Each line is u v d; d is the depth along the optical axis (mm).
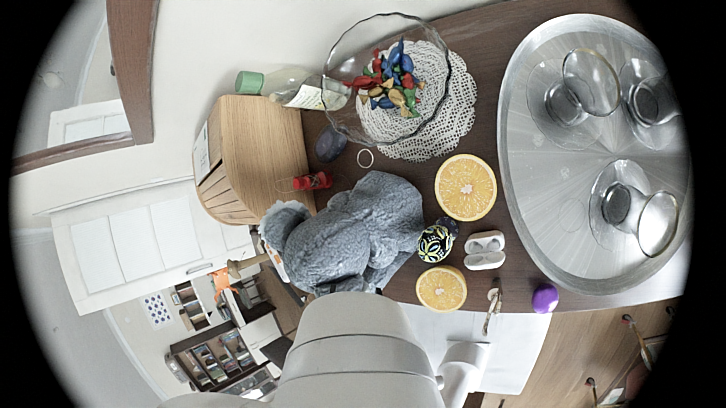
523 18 125
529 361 276
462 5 178
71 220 390
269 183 357
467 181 212
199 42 175
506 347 323
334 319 101
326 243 200
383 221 252
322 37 264
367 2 189
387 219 252
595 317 466
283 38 243
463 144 240
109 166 363
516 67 154
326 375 55
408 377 55
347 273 209
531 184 186
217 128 296
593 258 128
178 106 312
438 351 455
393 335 77
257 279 3177
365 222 244
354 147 352
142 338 1427
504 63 171
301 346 76
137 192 805
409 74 201
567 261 158
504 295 228
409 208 256
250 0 141
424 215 297
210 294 2522
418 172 290
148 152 451
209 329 2338
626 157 81
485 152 223
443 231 222
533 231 191
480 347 364
